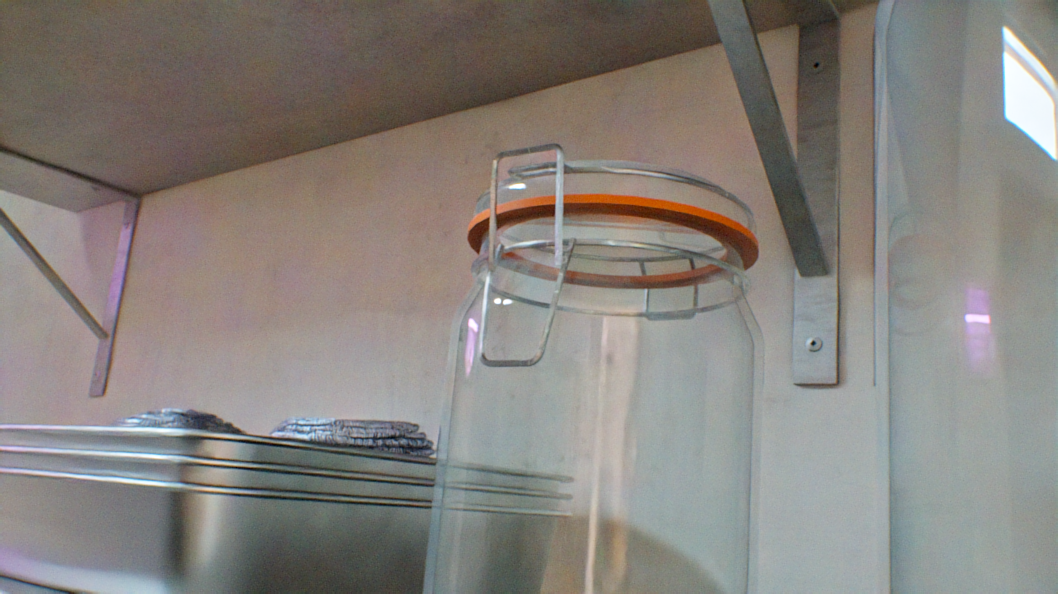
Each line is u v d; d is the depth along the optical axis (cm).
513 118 58.9
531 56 53.3
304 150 71.3
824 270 42.9
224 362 72.2
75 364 87.0
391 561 35.4
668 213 26.9
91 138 72.4
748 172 47.5
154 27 53.6
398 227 63.3
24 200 103.2
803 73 46.4
